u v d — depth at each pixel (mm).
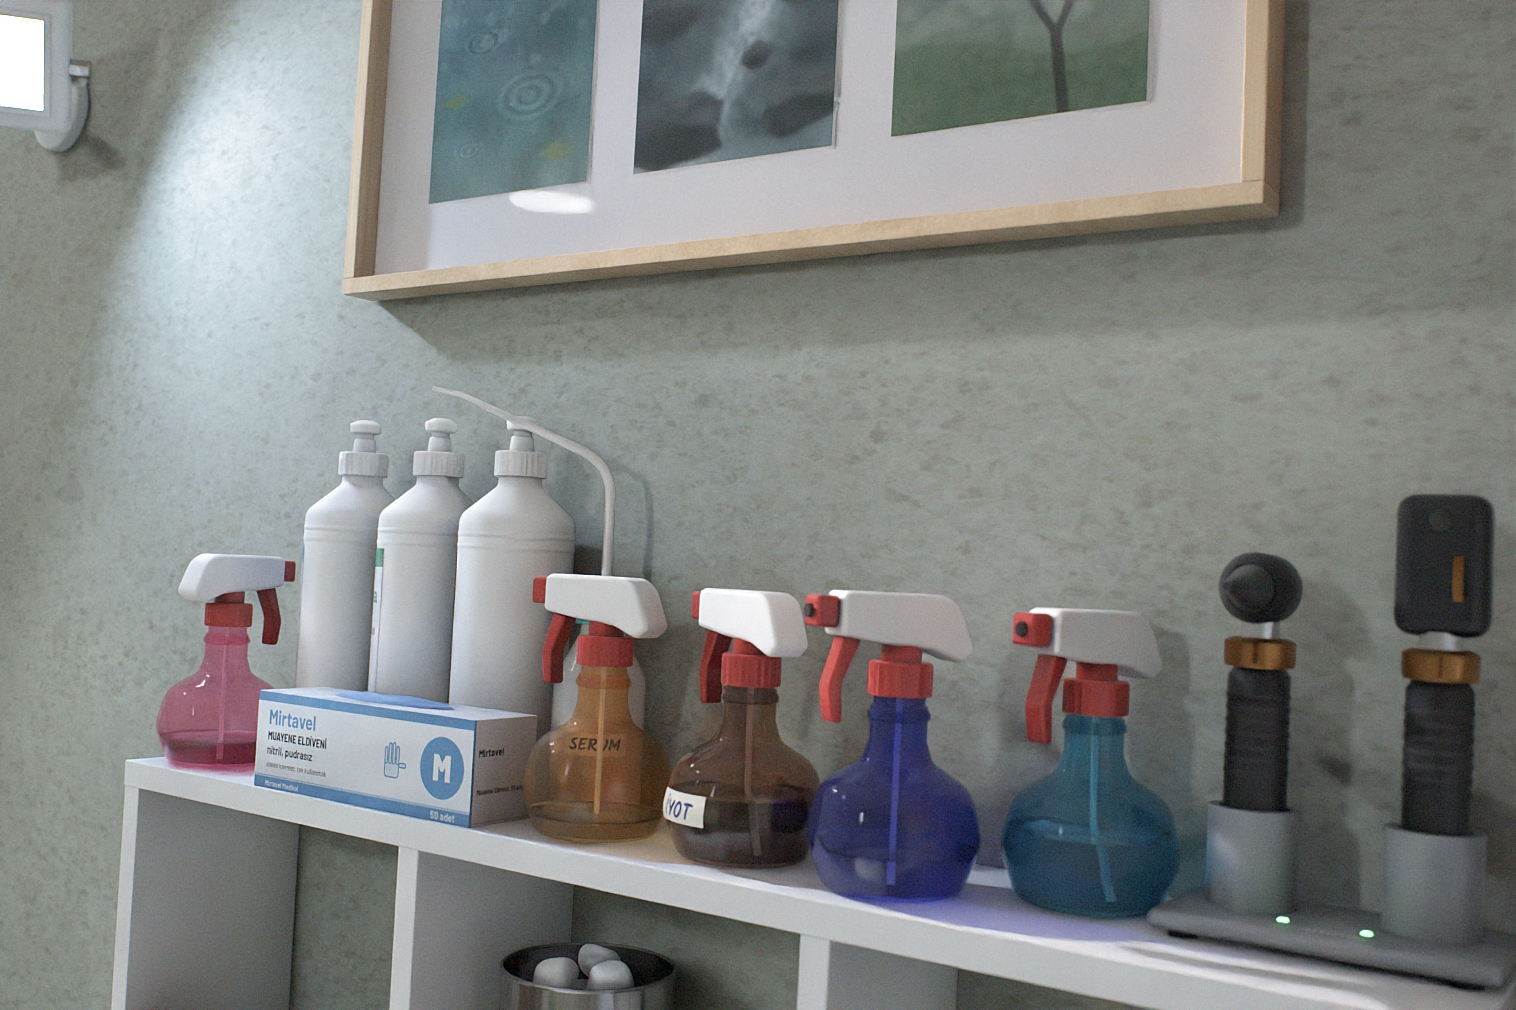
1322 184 731
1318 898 709
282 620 1167
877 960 737
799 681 887
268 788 942
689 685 934
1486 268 685
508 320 1046
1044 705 700
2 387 1437
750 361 924
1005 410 822
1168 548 763
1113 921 687
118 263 1335
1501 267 682
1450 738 630
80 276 1370
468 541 941
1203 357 760
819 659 880
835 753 869
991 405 827
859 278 882
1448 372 692
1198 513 756
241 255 1230
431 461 998
